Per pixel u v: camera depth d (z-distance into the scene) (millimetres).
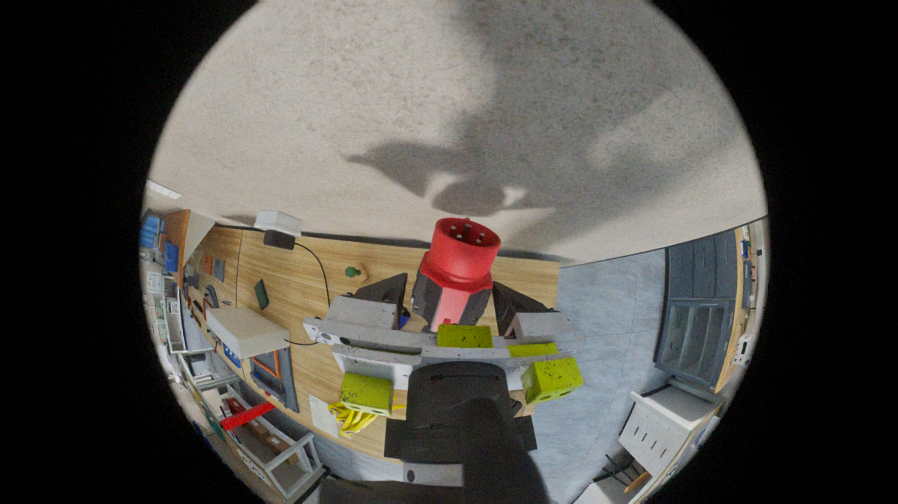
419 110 88
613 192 134
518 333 131
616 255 378
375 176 167
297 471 830
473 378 88
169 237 308
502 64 57
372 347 105
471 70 62
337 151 125
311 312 492
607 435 1041
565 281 1311
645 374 1108
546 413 1170
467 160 133
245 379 480
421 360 94
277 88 56
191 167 88
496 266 474
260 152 110
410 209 254
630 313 1222
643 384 1092
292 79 54
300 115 82
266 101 61
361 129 103
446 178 163
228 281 542
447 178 163
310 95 68
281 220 313
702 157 51
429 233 389
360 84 68
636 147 77
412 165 146
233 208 289
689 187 83
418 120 96
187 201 206
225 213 344
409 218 297
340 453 1191
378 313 121
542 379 93
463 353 96
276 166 138
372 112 89
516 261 472
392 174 162
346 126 99
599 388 1155
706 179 63
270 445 828
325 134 104
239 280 534
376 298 135
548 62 50
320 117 87
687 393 681
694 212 109
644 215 156
